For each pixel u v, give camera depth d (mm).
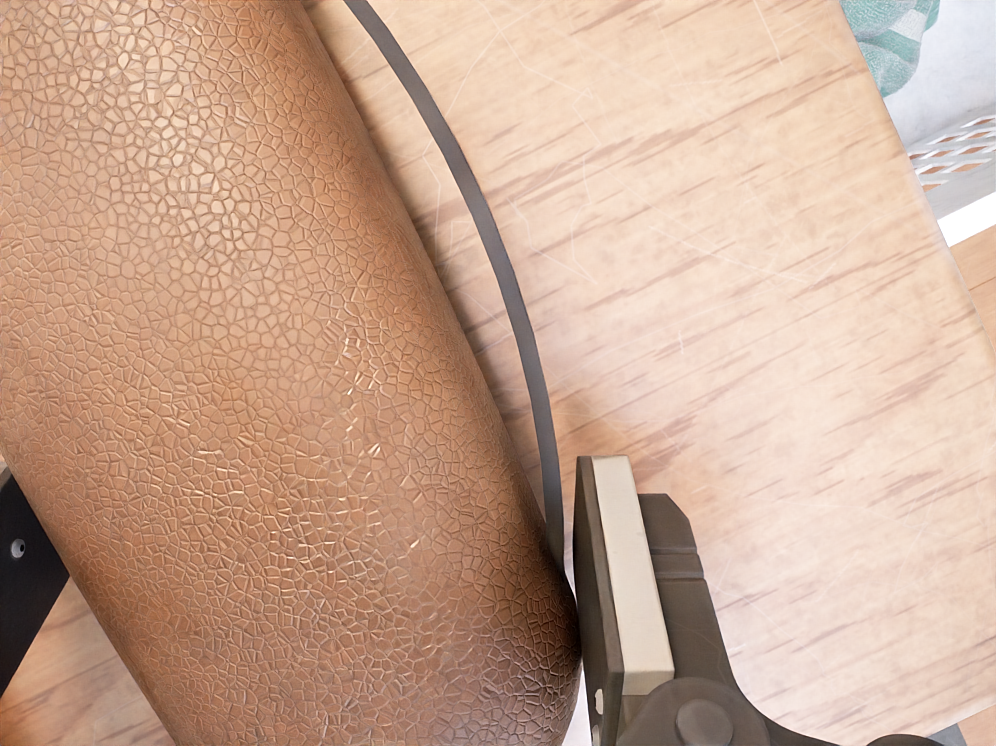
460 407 99
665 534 102
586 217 131
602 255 131
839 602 137
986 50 742
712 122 129
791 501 135
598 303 132
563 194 131
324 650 96
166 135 88
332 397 92
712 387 133
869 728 139
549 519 109
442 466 95
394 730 97
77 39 88
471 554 96
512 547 99
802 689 138
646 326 132
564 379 133
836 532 135
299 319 91
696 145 130
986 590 136
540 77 129
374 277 94
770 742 78
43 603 115
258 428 92
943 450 134
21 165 90
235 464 93
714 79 129
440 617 95
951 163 614
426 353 97
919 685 138
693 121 129
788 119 129
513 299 105
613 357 133
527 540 102
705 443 134
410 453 94
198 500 94
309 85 95
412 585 94
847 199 131
